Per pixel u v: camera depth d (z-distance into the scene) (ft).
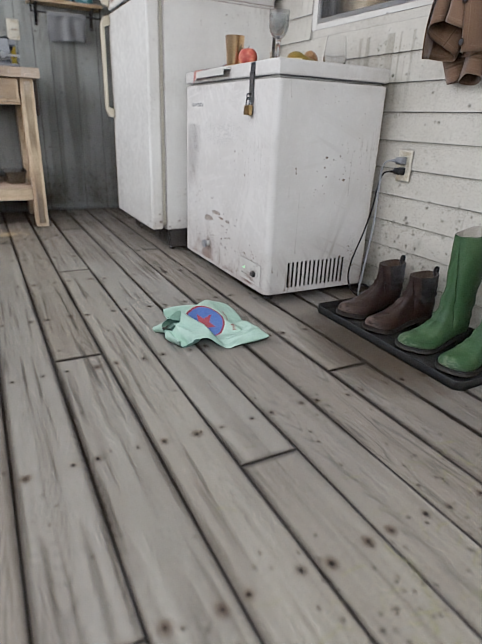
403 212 6.239
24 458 3.261
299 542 2.696
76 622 2.223
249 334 5.059
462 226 5.496
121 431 3.581
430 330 5.027
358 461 3.366
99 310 5.779
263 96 5.463
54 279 6.789
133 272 7.236
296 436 3.607
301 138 5.552
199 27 7.380
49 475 3.117
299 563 2.568
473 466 3.364
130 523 2.776
